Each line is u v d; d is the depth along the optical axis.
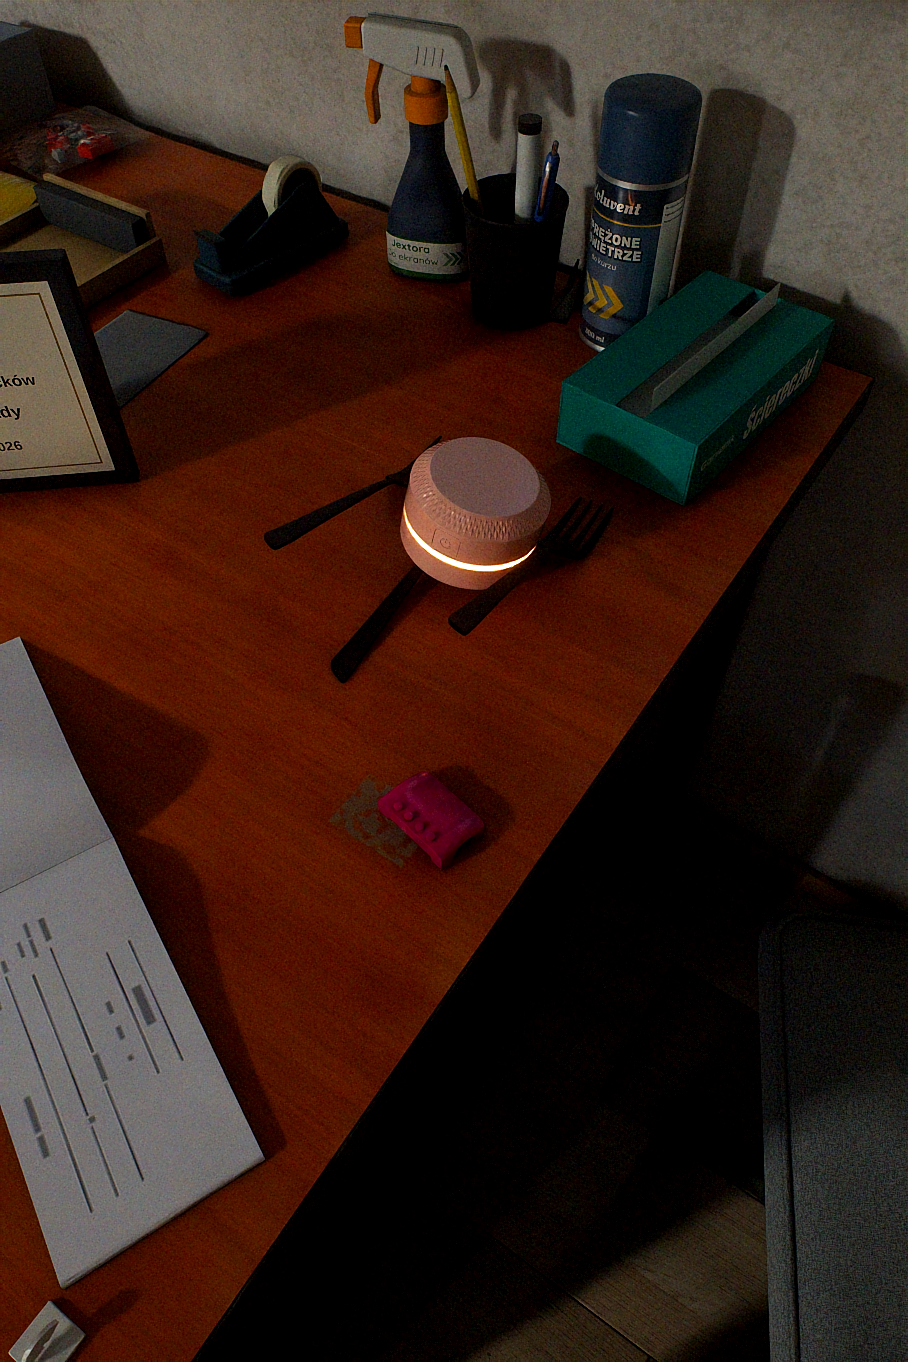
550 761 0.520
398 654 0.566
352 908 0.468
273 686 0.552
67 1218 0.383
